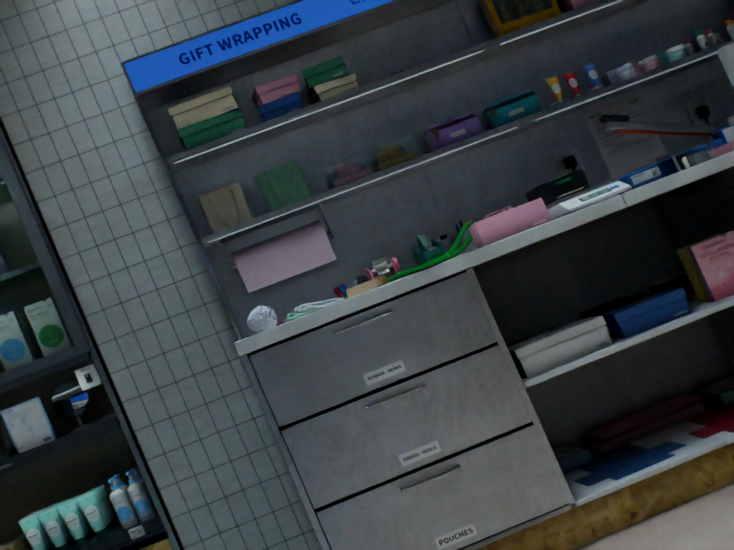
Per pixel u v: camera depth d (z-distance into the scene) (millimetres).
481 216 3642
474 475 2879
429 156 3427
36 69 3587
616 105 3707
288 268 3436
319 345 2874
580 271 3656
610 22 3728
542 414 3609
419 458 2871
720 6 3763
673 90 3727
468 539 2865
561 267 3652
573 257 3658
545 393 3615
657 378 3648
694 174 2955
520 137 3673
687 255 3166
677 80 3731
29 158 3563
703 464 2988
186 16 3639
